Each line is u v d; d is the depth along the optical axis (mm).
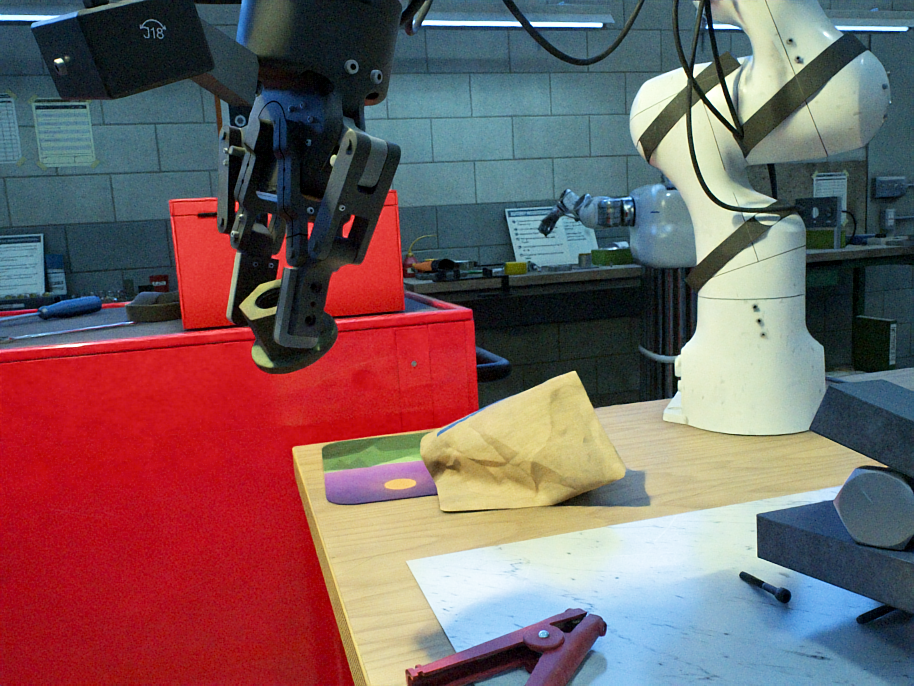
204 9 3404
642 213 2791
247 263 415
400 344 958
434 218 3809
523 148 3884
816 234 4077
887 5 4346
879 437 387
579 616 443
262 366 405
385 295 1041
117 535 899
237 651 956
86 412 871
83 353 862
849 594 480
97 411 874
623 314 4160
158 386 889
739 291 822
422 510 666
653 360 2878
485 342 3968
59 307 1240
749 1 755
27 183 3309
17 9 2908
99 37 296
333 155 352
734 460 750
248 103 362
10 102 3250
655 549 560
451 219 3833
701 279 854
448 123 3764
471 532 612
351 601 510
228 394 911
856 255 3793
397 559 571
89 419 873
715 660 418
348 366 945
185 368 894
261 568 950
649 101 849
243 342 908
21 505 866
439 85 3728
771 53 762
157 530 910
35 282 3266
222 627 947
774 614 462
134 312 1107
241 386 914
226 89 356
